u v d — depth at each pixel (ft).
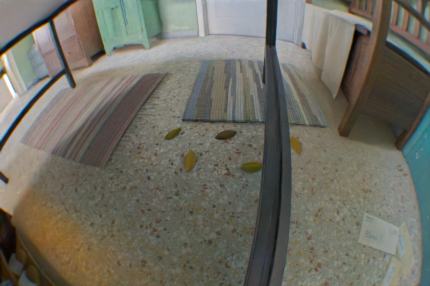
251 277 0.601
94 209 1.561
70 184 1.762
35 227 1.286
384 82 1.228
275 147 1.041
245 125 2.212
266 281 0.604
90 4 3.366
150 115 2.464
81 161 1.982
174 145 2.073
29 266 0.710
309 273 1.076
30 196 1.590
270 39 2.171
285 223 0.747
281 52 3.862
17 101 5.423
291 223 1.410
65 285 0.907
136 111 2.538
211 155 1.952
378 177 1.543
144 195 1.678
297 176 1.711
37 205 1.510
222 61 3.405
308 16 3.000
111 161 1.974
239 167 1.834
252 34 4.738
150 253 1.302
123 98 2.830
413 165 1.372
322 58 2.538
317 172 1.715
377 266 0.882
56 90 4.044
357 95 1.513
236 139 2.075
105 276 1.100
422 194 1.039
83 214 1.512
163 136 2.177
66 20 3.031
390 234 1.040
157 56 4.053
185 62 3.575
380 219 1.201
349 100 1.765
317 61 2.646
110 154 2.024
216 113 2.334
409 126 1.392
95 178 1.820
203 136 2.134
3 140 1.605
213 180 1.757
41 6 0.931
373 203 1.354
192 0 3.949
